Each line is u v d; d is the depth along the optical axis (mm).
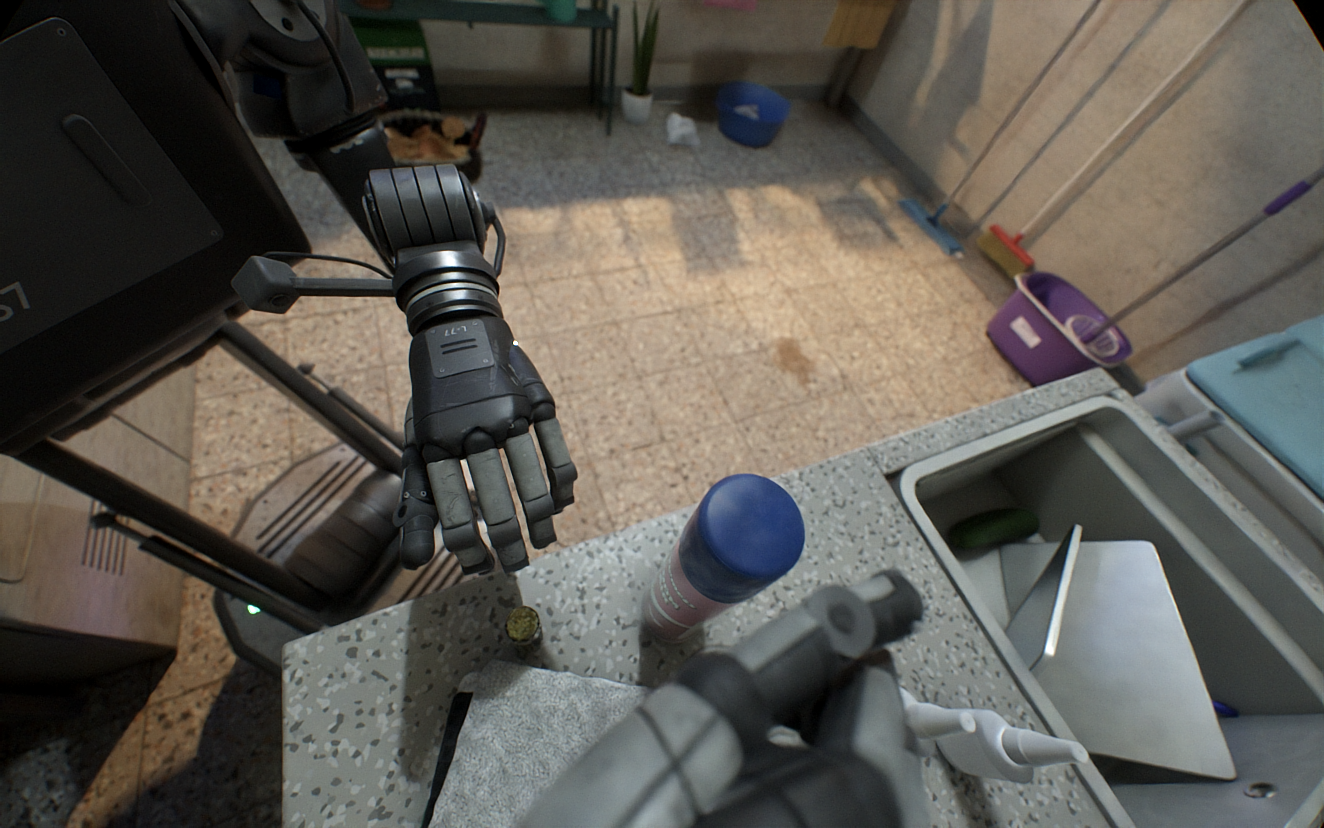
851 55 2666
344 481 1017
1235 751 537
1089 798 397
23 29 256
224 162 365
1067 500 707
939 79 2343
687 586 272
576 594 406
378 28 1763
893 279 2130
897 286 2109
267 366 792
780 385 1695
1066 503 710
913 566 474
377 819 315
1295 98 1435
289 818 309
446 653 368
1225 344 1691
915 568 474
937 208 2498
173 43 314
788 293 1953
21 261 299
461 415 257
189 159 347
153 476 1076
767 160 2456
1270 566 559
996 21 2077
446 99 2183
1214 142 1606
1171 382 866
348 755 329
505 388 271
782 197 2305
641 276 1852
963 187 2360
